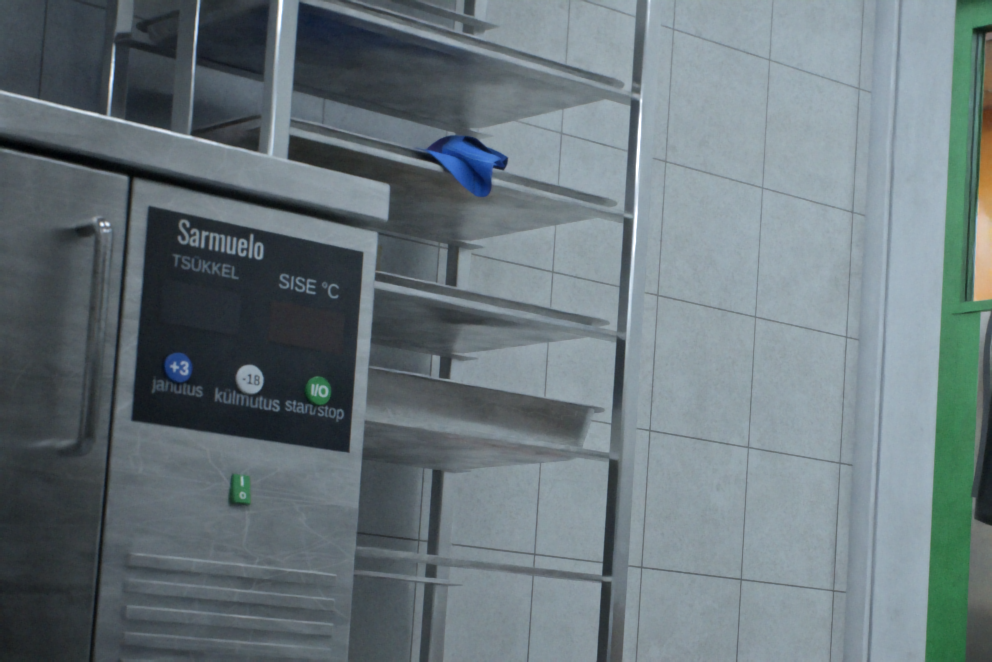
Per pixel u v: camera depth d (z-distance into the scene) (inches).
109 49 119.08
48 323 88.74
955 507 216.84
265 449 94.84
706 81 149.30
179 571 92.09
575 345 141.41
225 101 126.45
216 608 93.08
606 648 119.67
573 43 142.32
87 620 89.25
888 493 155.67
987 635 212.43
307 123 110.78
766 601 150.76
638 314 121.77
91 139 89.79
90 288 88.33
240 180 93.94
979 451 204.03
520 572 117.43
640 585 143.93
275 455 95.13
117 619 90.28
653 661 144.35
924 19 159.93
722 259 149.54
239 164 93.94
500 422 118.13
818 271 155.10
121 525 90.56
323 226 97.09
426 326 122.42
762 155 152.22
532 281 139.48
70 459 89.08
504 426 118.32
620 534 120.35
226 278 94.00
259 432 94.67
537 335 123.23
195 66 113.33
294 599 95.14
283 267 95.74
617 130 144.30
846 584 155.56
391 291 112.99
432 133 135.22
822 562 154.19
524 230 127.56
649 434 144.92
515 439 117.41
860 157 158.15
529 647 138.17
